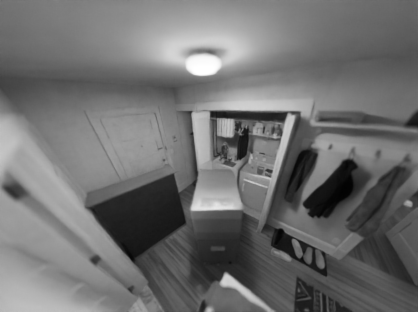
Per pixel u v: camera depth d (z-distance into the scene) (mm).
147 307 1343
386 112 959
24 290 167
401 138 965
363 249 1791
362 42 632
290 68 1150
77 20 401
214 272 1628
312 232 1798
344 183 1255
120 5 350
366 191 1197
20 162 563
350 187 1231
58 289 768
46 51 605
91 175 1622
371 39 599
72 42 537
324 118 1061
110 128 1660
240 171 2355
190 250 1888
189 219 2403
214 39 572
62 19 391
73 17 386
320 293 1394
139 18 409
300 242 1930
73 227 780
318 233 1747
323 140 1278
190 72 1186
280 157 1344
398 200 1107
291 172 1617
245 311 782
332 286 1446
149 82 1639
